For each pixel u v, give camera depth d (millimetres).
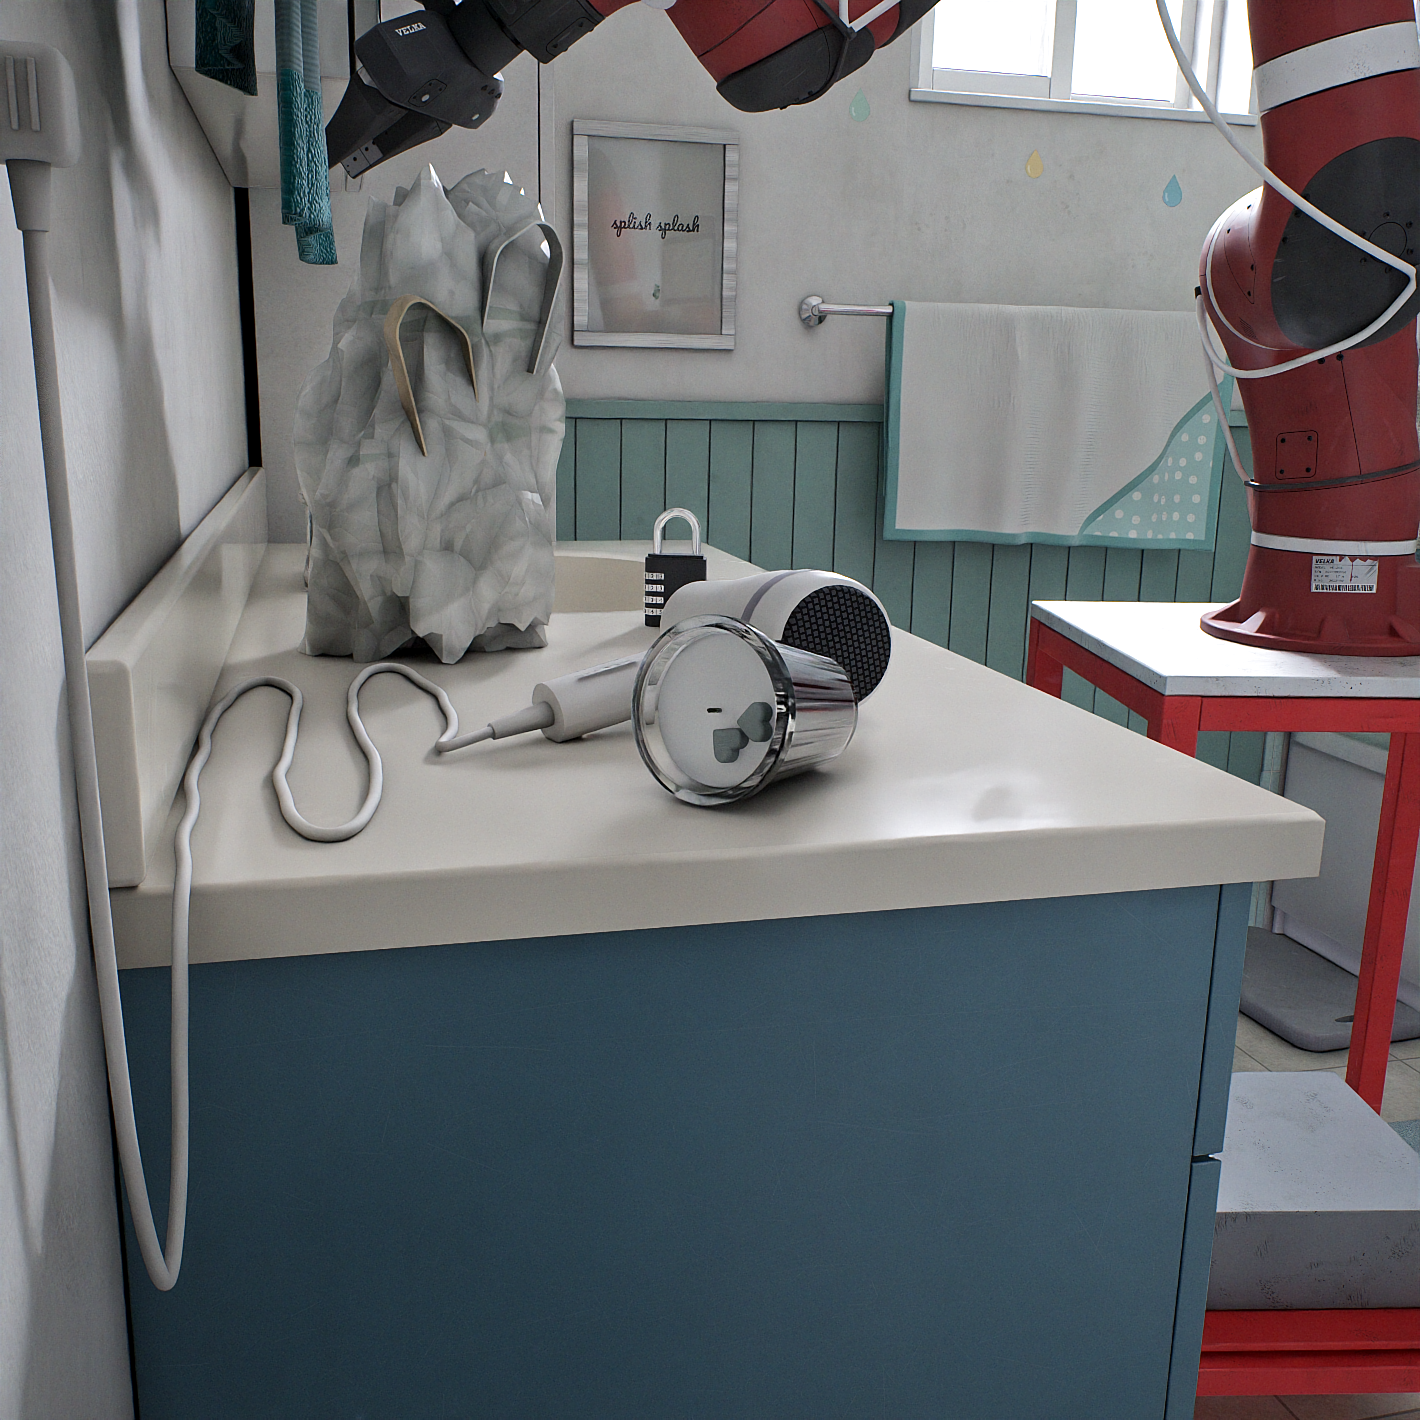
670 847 610
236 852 593
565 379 2233
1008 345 2302
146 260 811
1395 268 997
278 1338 617
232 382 1500
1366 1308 1303
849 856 621
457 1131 617
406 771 720
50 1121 467
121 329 701
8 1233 405
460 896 581
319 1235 611
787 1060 650
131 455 718
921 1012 662
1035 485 2386
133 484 721
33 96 372
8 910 421
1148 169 2397
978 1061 676
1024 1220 704
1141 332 2357
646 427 2276
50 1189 463
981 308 2284
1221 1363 1249
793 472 2354
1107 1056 694
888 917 646
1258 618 1249
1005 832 642
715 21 926
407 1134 611
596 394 2250
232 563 1081
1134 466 2394
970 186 2326
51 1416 451
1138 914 680
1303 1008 2381
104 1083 570
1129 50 2508
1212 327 2391
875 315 2251
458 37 949
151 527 786
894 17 983
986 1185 693
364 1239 617
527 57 1701
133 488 721
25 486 467
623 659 807
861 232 2298
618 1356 662
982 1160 689
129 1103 462
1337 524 1208
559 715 774
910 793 699
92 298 617
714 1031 637
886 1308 695
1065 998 680
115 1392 567
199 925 557
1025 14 2404
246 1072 587
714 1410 683
